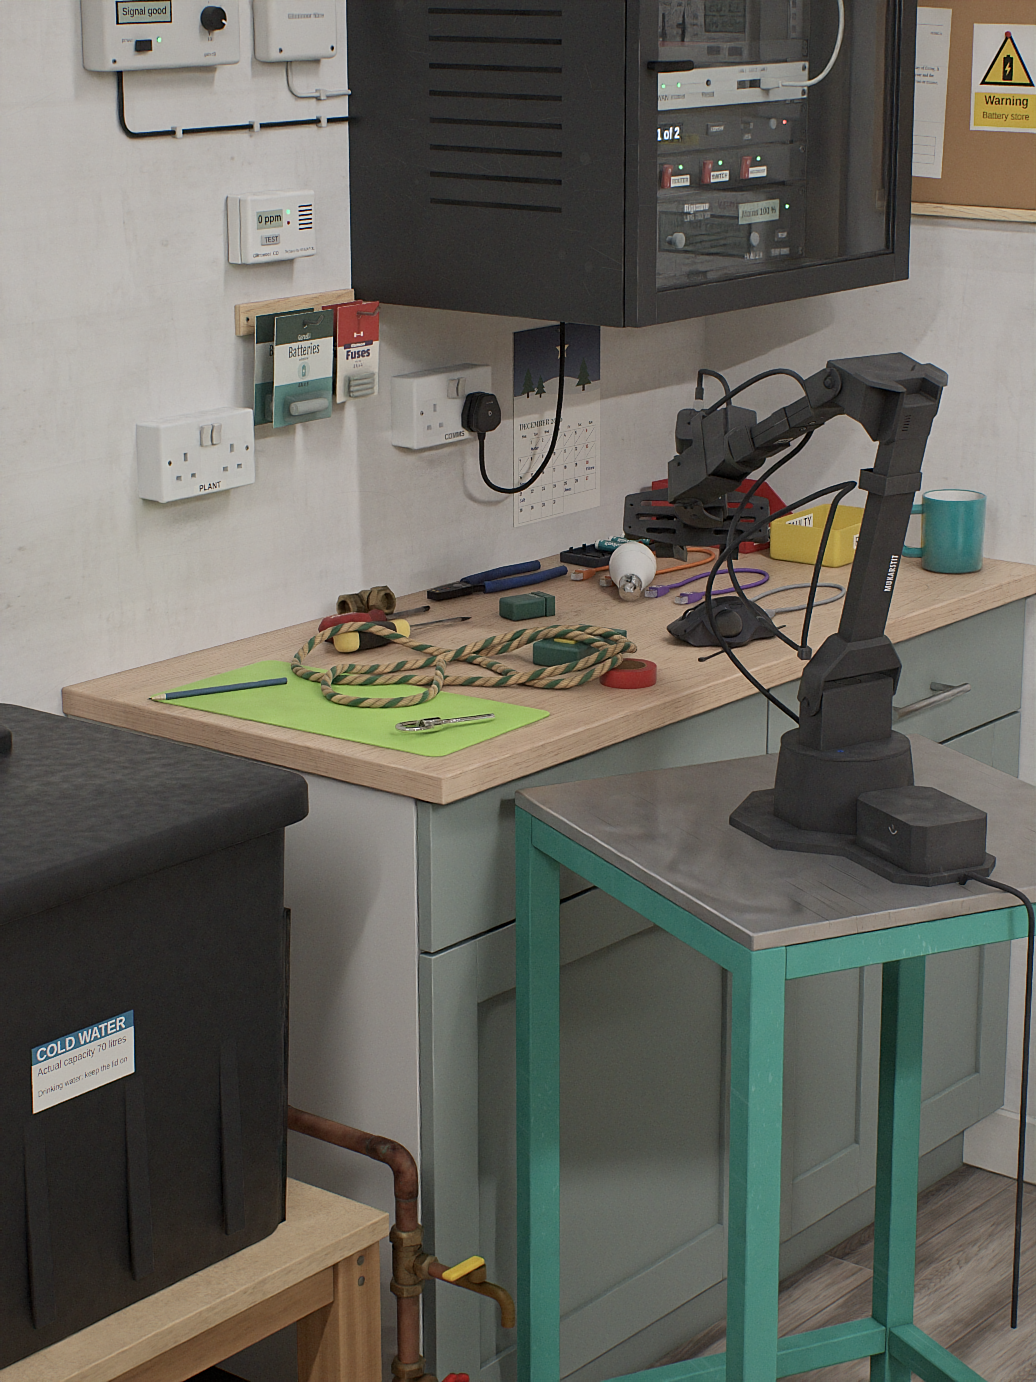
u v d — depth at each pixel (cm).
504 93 316.7
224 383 323.0
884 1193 316.9
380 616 335.3
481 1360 304.0
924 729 354.4
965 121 361.6
